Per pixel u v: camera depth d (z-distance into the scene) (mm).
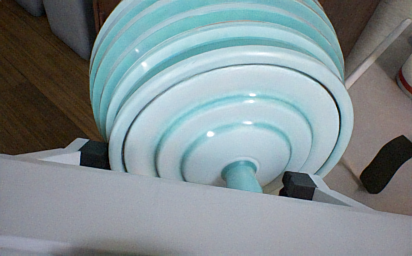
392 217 101
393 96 425
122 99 133
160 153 137
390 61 469
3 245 66
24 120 1054
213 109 125
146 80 123
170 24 125
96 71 147
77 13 1094
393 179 346
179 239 74
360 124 387
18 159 97
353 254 79
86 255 67
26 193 80
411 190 341
